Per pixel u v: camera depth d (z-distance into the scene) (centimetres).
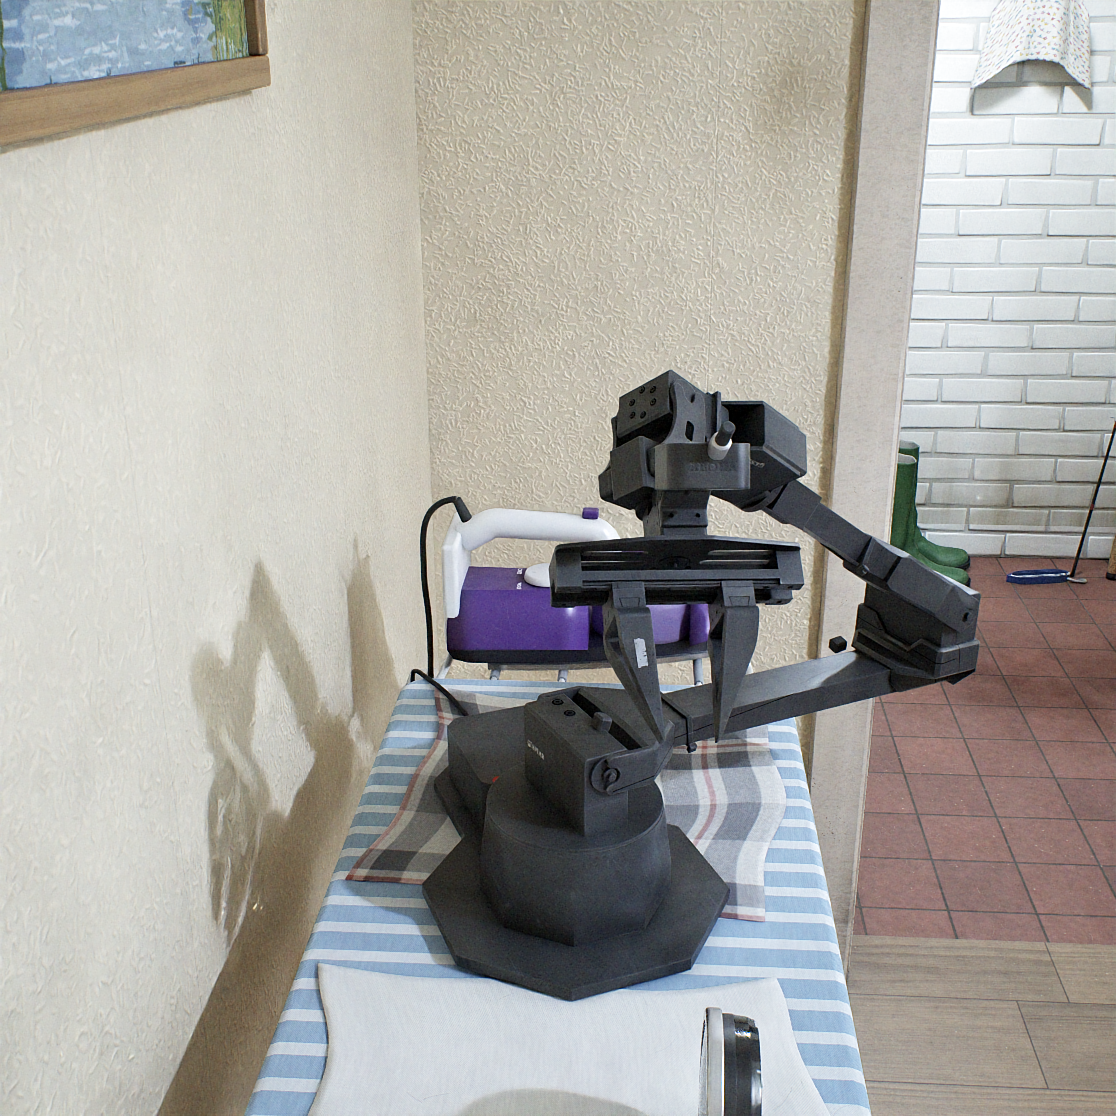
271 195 109.1
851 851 209.9
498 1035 85.2
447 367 186.8
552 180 176.5
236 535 101.7
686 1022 86.1
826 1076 82.0
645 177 175.5
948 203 352.2
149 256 82.8
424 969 91.2
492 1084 81.4
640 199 176.6
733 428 71.3
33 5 64.9
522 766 98.9
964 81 340.9
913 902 240.2
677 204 176.5
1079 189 348.7
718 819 107.4
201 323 92.7
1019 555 387.5
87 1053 76.0
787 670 102.2
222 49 93.4
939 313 362.9
